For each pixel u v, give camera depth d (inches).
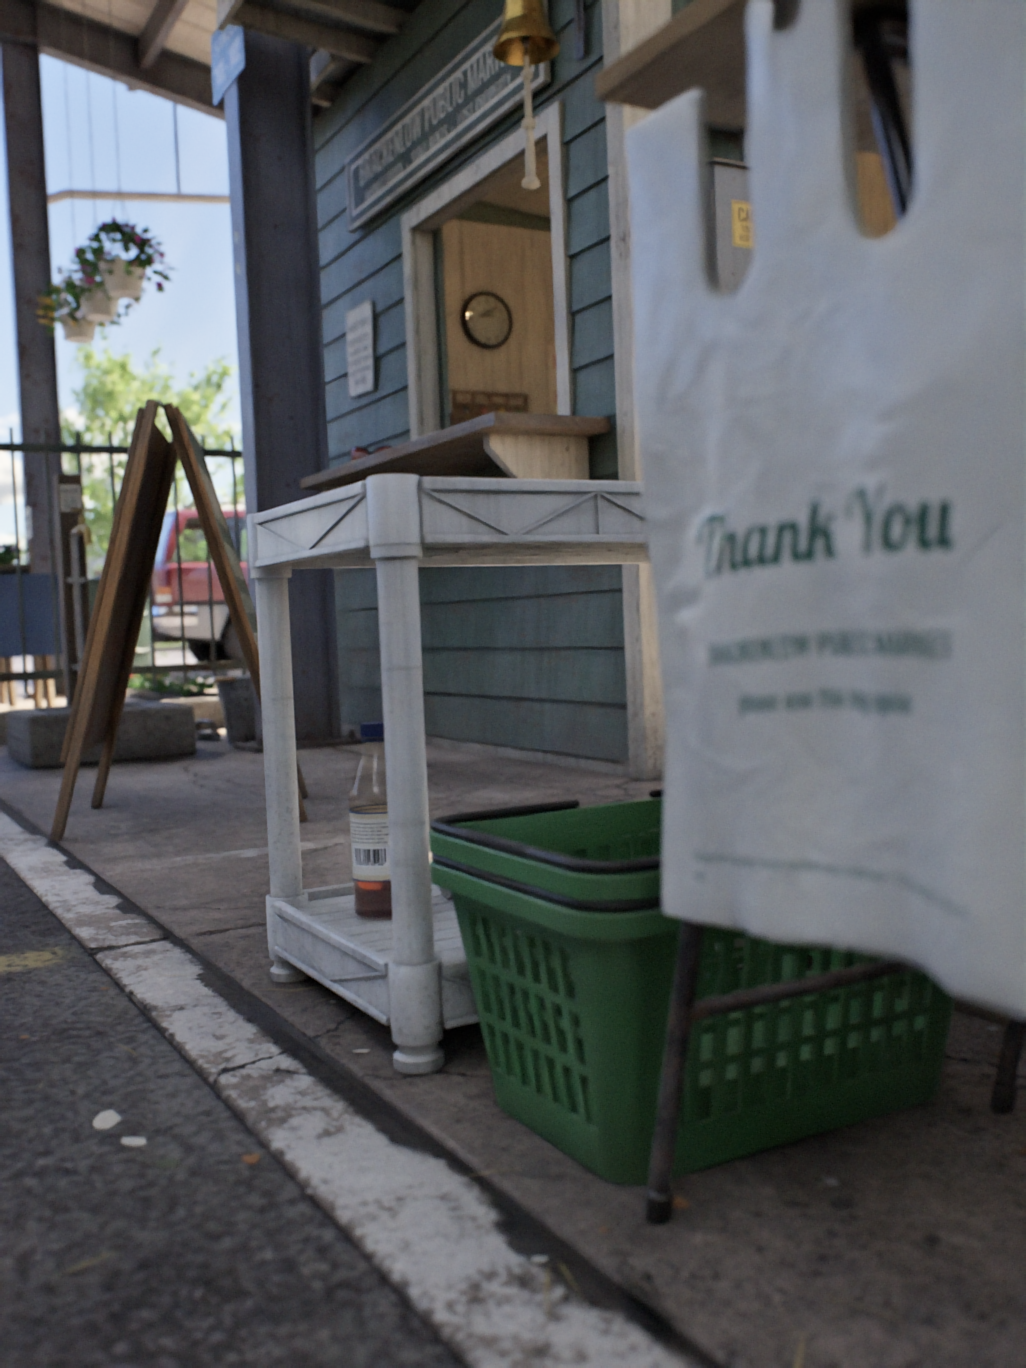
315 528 50.32
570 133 130.63
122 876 85.72
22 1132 41.61
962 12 19.38
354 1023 51.71
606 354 127.13
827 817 23.57
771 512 24.02
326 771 144.41
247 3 164.69
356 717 191.85
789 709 24.06
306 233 176.46
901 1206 34.03
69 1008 55.41
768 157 23.35
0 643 256.47
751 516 24.46
